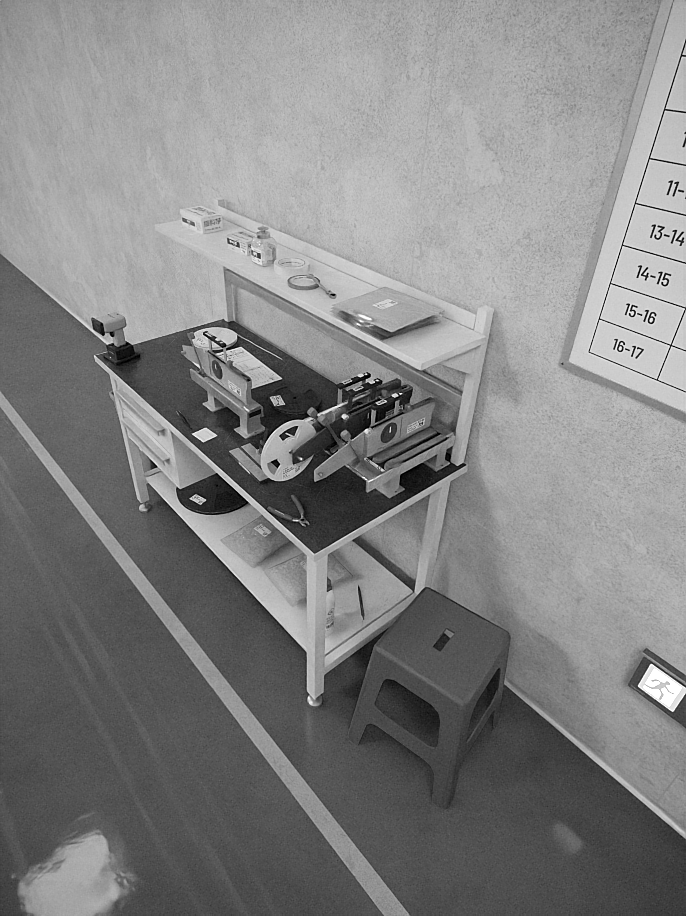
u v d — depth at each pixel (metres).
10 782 1.726
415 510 2.080
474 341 1.473
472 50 1.304
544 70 1.206
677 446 1.287
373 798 1.727
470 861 1.607
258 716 1.912
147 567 2.395
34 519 2.590
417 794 1.740
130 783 1.735
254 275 1.772
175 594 2.292
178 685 1.989
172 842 1.618
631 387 1.312
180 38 2.091
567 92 1.188
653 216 1.150
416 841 1.641
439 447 1.673
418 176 1.539
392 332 1.448
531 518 1.684
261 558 2.170
